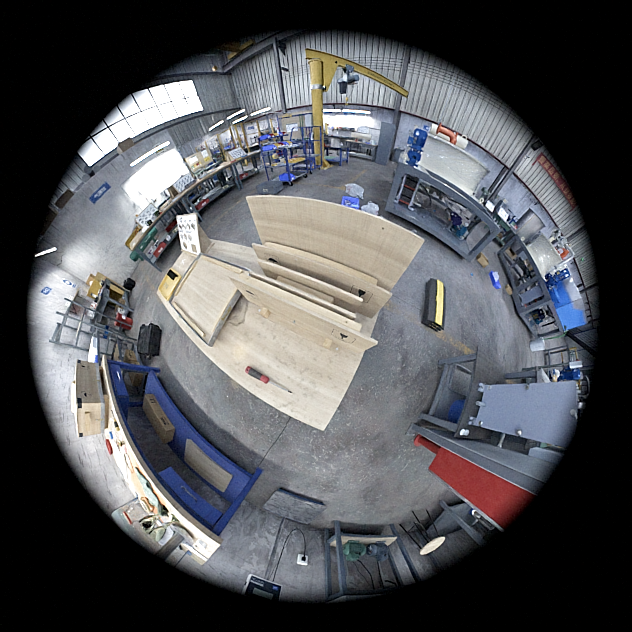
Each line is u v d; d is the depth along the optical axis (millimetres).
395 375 1007
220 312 555
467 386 742
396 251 312
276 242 506
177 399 954
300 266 491
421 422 825
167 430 599
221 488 487
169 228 1742
